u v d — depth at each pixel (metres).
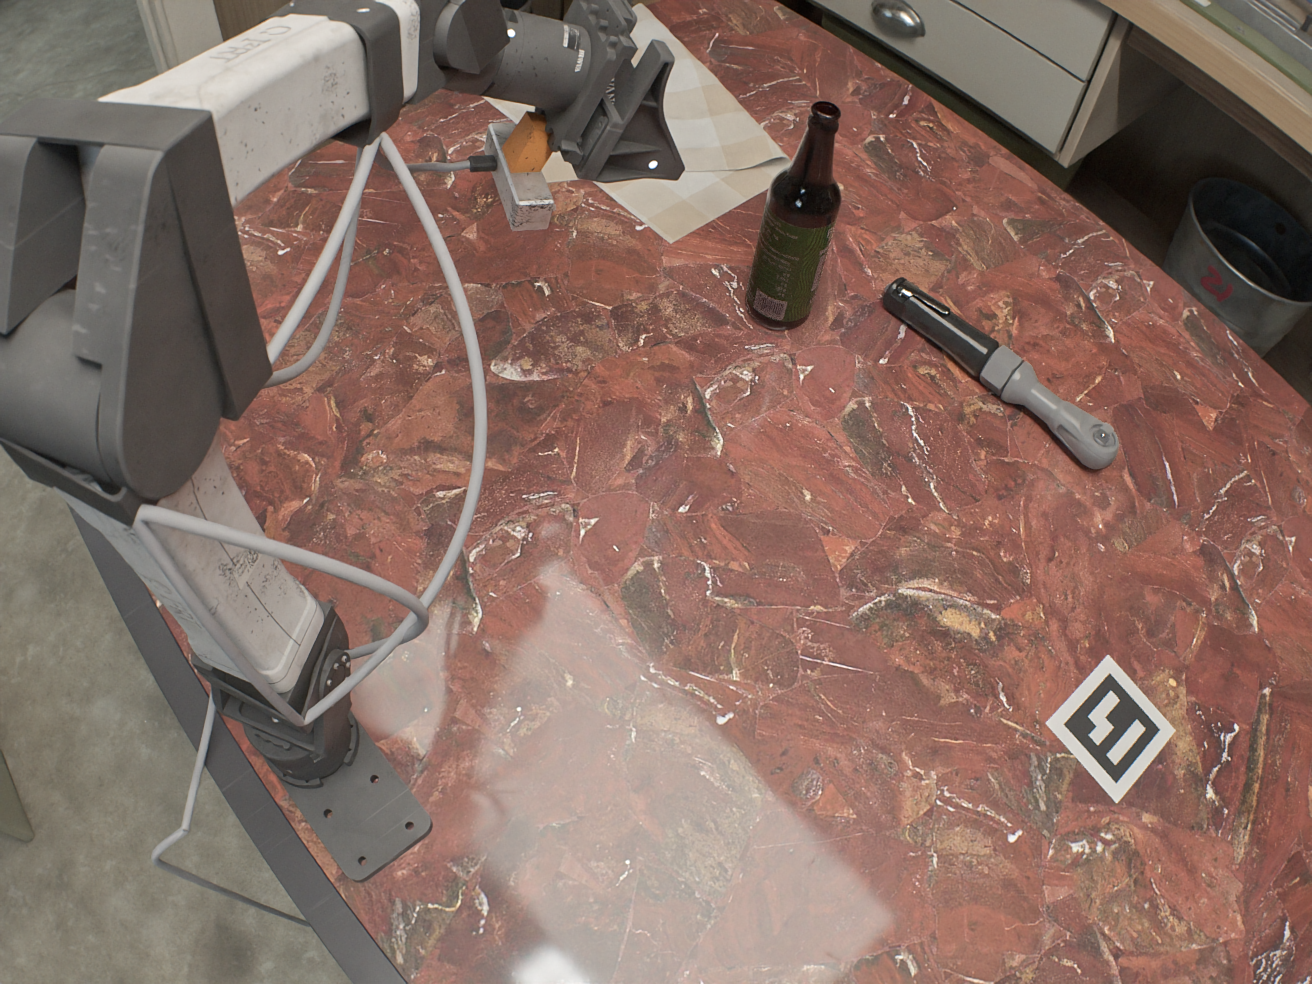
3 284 0.262
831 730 0.646
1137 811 0.620
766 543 0.717
